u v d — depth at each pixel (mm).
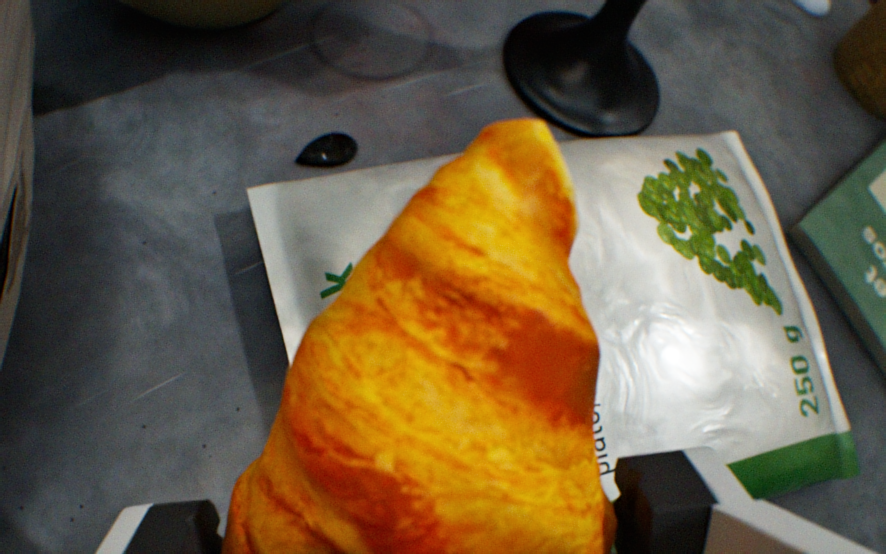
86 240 260
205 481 257
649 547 79
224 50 275
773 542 67
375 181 239
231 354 263
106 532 251
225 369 262
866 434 300
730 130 307
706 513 75
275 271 247
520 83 285
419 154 281
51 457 251
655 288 226
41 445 250
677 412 228
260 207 249
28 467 249
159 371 259
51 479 250
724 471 80
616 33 253
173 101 270
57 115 263
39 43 265
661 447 228
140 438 256
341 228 237
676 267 229
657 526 77
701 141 265
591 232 227
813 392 252
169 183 266
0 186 139
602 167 237
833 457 262
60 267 257
